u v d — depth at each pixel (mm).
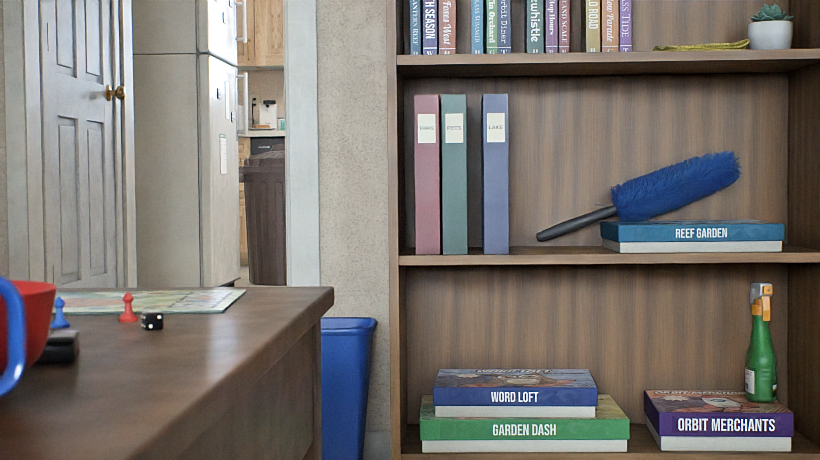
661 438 2253
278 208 6812
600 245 2492
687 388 2496
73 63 4288
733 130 2472
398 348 2237
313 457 1458
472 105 2491
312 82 2515
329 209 2539
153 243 6053
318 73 2528
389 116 2221
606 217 2489
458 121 2241
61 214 4126
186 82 6014
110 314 1211
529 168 2491
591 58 2206
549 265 2497
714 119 2472
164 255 6053
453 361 2513
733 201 2477
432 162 2246
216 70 6182
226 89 6419
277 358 1043
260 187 6831
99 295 1378
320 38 2525
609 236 2337
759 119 2469
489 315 2506
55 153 4052
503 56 2212
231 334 1045
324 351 2325
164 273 6057
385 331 2545
